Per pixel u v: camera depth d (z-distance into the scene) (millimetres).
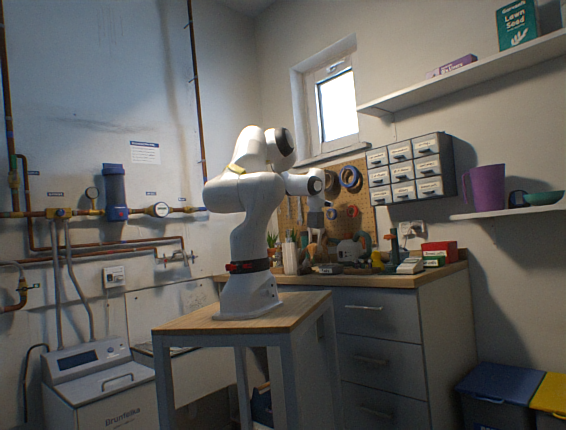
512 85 1451
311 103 2308
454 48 1595
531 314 1449
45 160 1553
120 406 1266
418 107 1723
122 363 1532
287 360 839
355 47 2084
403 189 1635
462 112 1587
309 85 2311
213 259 2124
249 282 1020
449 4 1600
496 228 1519
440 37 1634
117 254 1730
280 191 1071
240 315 963
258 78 2489
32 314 1493
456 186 1614
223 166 2226
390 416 1299
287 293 1297
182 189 1998
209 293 2087
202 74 2170
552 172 1375
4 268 1427
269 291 1072
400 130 1792
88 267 1638
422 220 1717
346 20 1974
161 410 946
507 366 1455
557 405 1133
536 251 1425
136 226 1694
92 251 1654
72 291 1586
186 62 2099
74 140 1638
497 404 1233
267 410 2078
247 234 1062
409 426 1286
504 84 1470
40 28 1594
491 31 1492
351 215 1928
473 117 1557
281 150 1324
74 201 1619
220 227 2175
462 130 1591
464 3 1557
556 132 1360
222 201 1078
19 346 1441
